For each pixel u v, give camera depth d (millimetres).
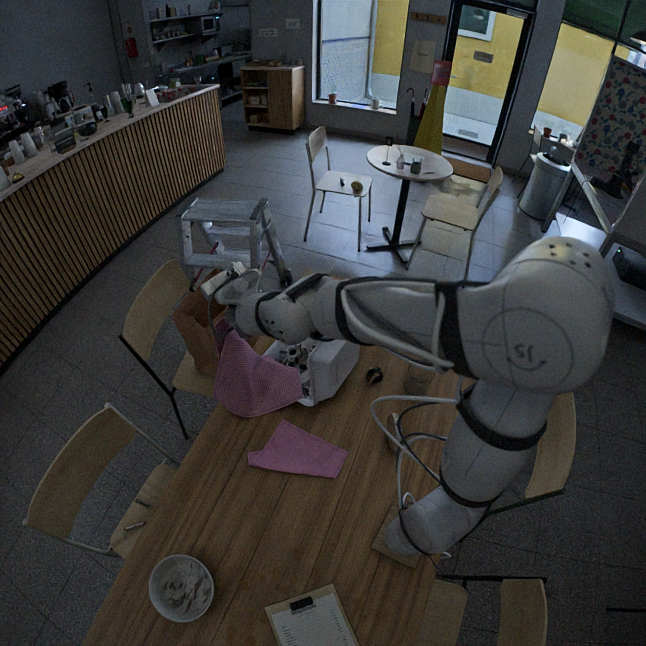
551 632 1001
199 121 2797
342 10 3802
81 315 2071
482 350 212
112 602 558
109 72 3528
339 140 4241
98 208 2129
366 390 978
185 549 668
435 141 3236
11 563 1025
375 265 2500
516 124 3456
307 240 2670
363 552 693
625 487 1420
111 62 3470
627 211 1502
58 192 1757
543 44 2639
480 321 204
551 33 2509
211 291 576
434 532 438
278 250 2007
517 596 624
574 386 177
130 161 2255
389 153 2159
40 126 2497
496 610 1101
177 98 2416
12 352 1764
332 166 3640
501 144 3718
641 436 1617
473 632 1047
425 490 793
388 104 5850
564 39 3913
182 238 1565
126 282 2297
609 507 1359
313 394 847
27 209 1579
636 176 2244
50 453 1432
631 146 1775
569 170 2504
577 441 1621
